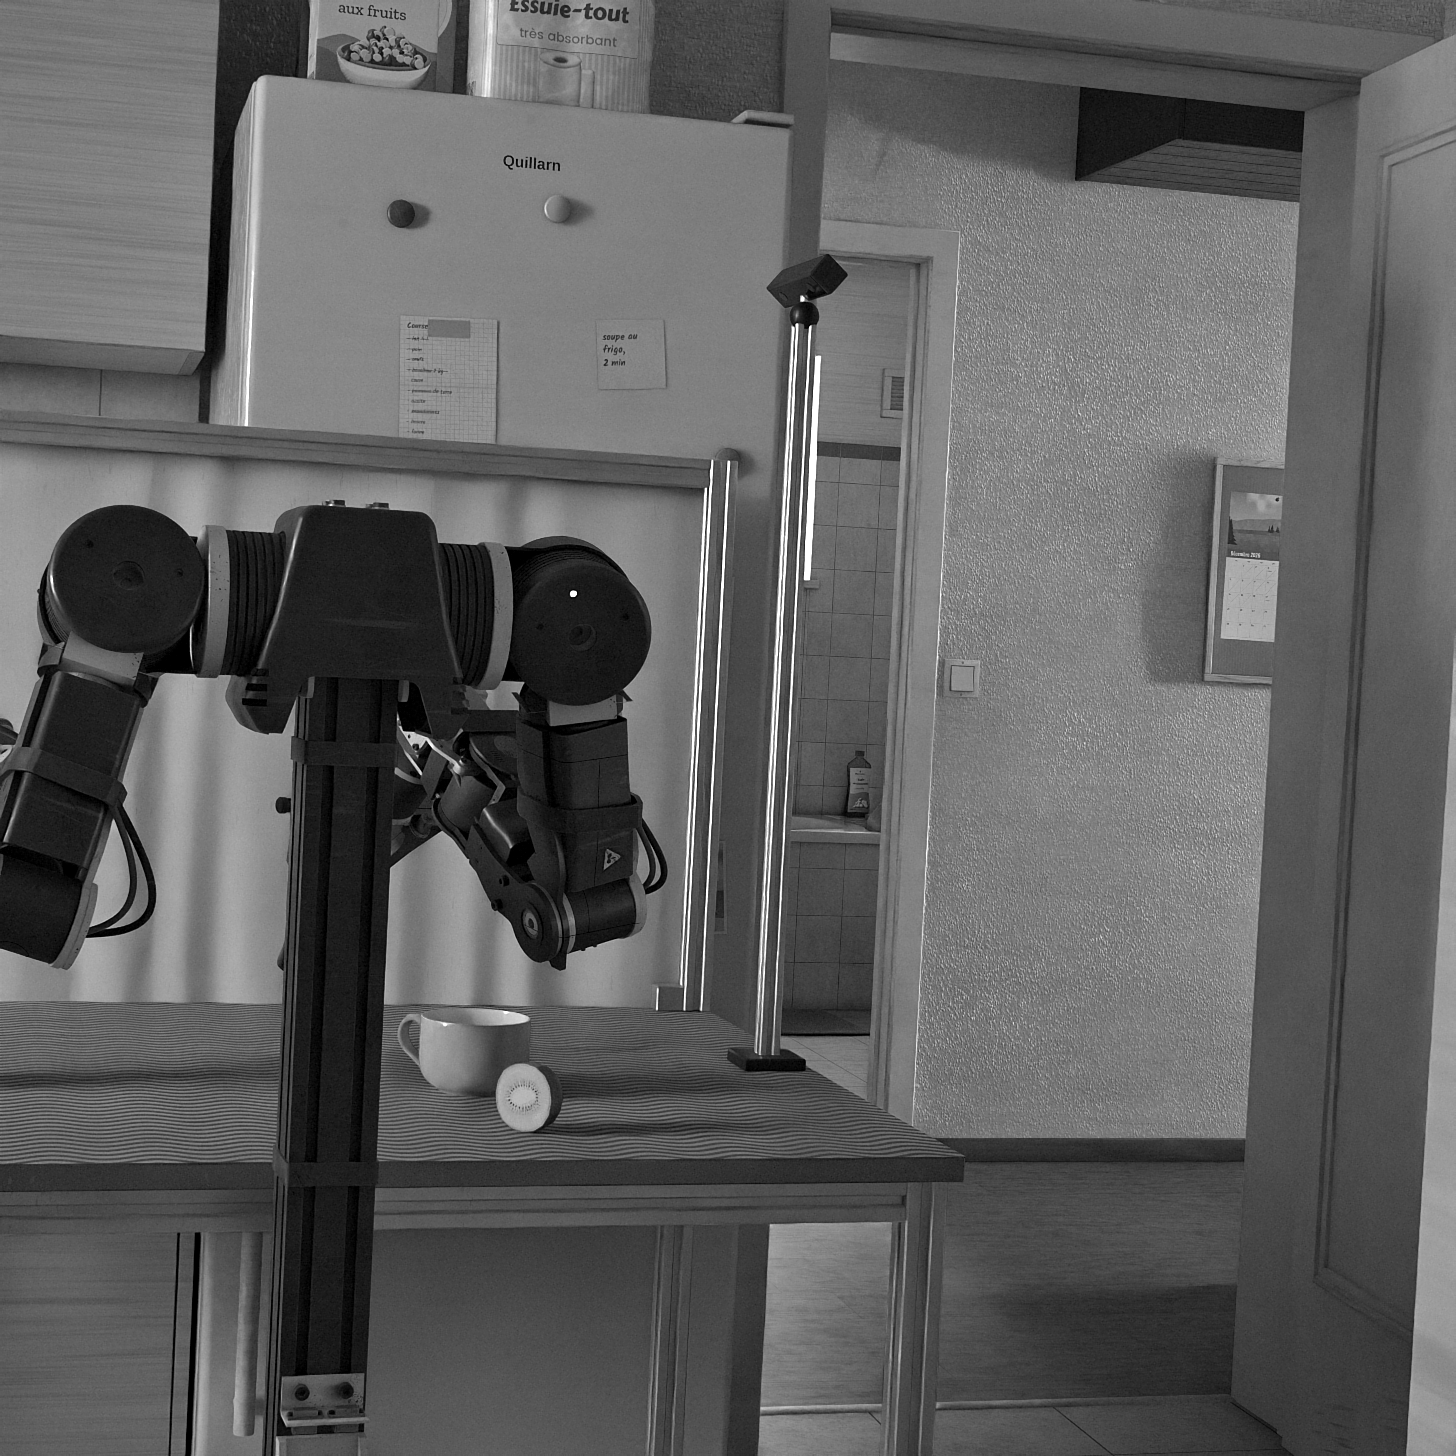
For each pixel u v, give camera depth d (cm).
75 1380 281.4
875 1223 520.7
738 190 285.9
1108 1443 382.6
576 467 270.2
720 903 288.9
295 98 273.3
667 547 276.1
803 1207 201.9
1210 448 595.8
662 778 277.0
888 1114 221.0
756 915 358.3
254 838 265.2
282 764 265.8
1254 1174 404.7
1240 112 534.6
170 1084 218.1
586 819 182.2
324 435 262.1
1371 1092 358.1
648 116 283.2
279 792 265.8
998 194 580.0
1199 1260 502.7
